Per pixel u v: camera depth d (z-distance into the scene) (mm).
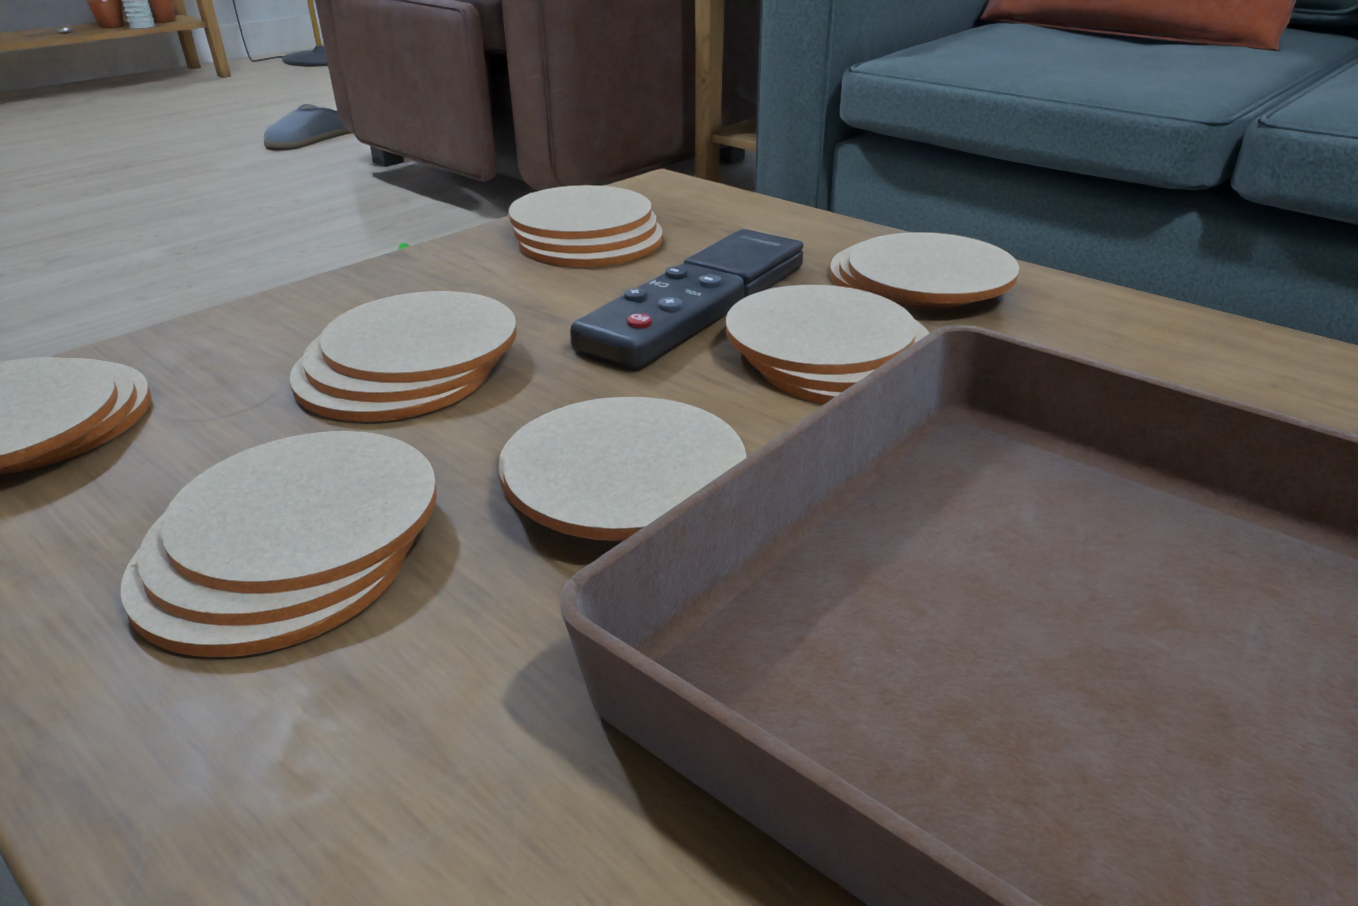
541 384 493
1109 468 413
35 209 2173
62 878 259
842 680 311
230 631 328
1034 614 337
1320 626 331
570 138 1929
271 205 2190
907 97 1349
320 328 552
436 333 501
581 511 365
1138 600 343
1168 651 321
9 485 419
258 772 287
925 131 1351
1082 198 1272
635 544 307
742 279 566
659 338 507
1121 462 412
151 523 394
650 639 322
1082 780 277
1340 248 1100
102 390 451
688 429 416
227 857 264
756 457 349
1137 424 404
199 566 339
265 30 3740
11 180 2361
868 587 350
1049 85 1251
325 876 258
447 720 304
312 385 478
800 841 250
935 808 270
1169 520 383
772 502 362
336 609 337
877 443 415
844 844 235
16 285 1797
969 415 450
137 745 297
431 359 475
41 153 2568
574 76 1875
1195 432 390
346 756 292
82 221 2102
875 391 402
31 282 1809
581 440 409
